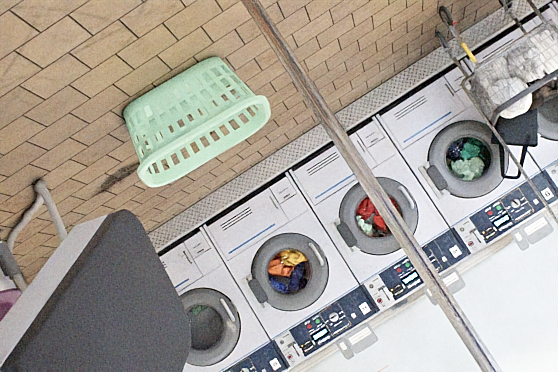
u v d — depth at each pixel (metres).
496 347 6.471
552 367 6.386
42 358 0.076
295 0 3.340
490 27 4.732
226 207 5.330
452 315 0.986
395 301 5.103
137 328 0.097
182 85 3.461
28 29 2.437
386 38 4.481
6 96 2.723
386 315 5.783
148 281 0.104
